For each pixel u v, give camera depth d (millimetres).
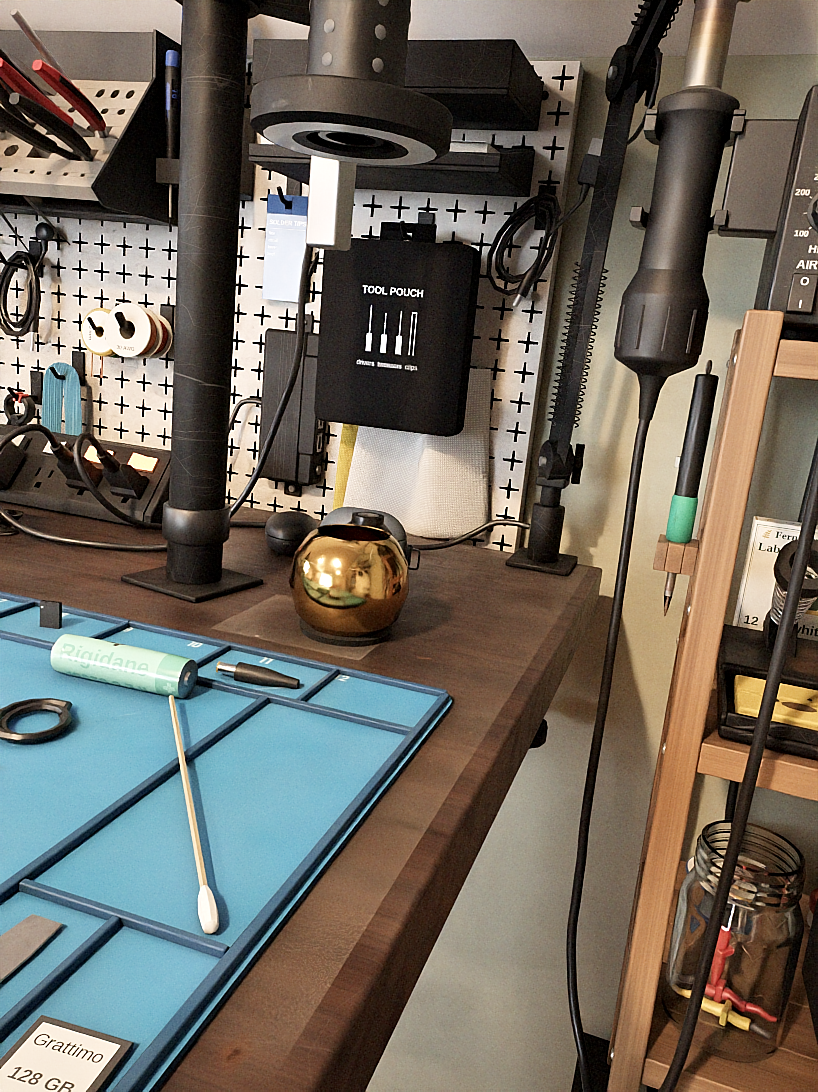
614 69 595
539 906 863
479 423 758
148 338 788
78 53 777
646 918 509
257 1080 200
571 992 578
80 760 326
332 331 728
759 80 675
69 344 891
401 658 470
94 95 766
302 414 797
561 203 718
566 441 671
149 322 788
